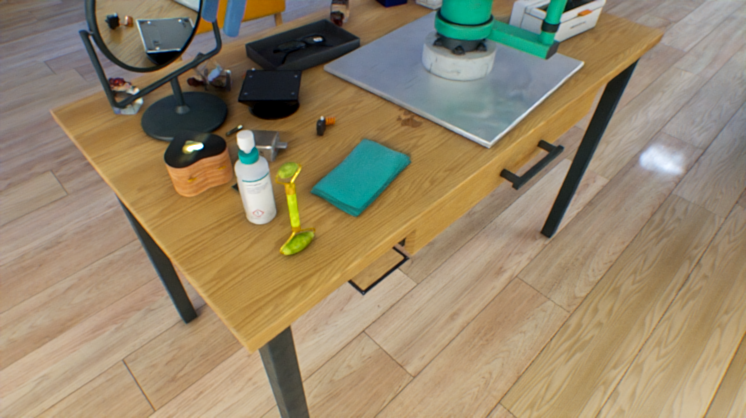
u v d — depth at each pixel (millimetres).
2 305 1387
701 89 2341
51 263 1503
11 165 1853
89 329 1335
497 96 847
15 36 2686
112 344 1302
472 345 1318
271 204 615
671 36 2779
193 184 652
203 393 1208
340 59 939
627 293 1449
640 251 1572
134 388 1214
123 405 1181
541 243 1593
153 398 1196
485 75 896
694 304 1422
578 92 882
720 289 1463
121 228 1617
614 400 1208
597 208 1718
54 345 1297
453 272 1501
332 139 766
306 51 977
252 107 796
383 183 672
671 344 1325
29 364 1255
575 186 1421
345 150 746
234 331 523
